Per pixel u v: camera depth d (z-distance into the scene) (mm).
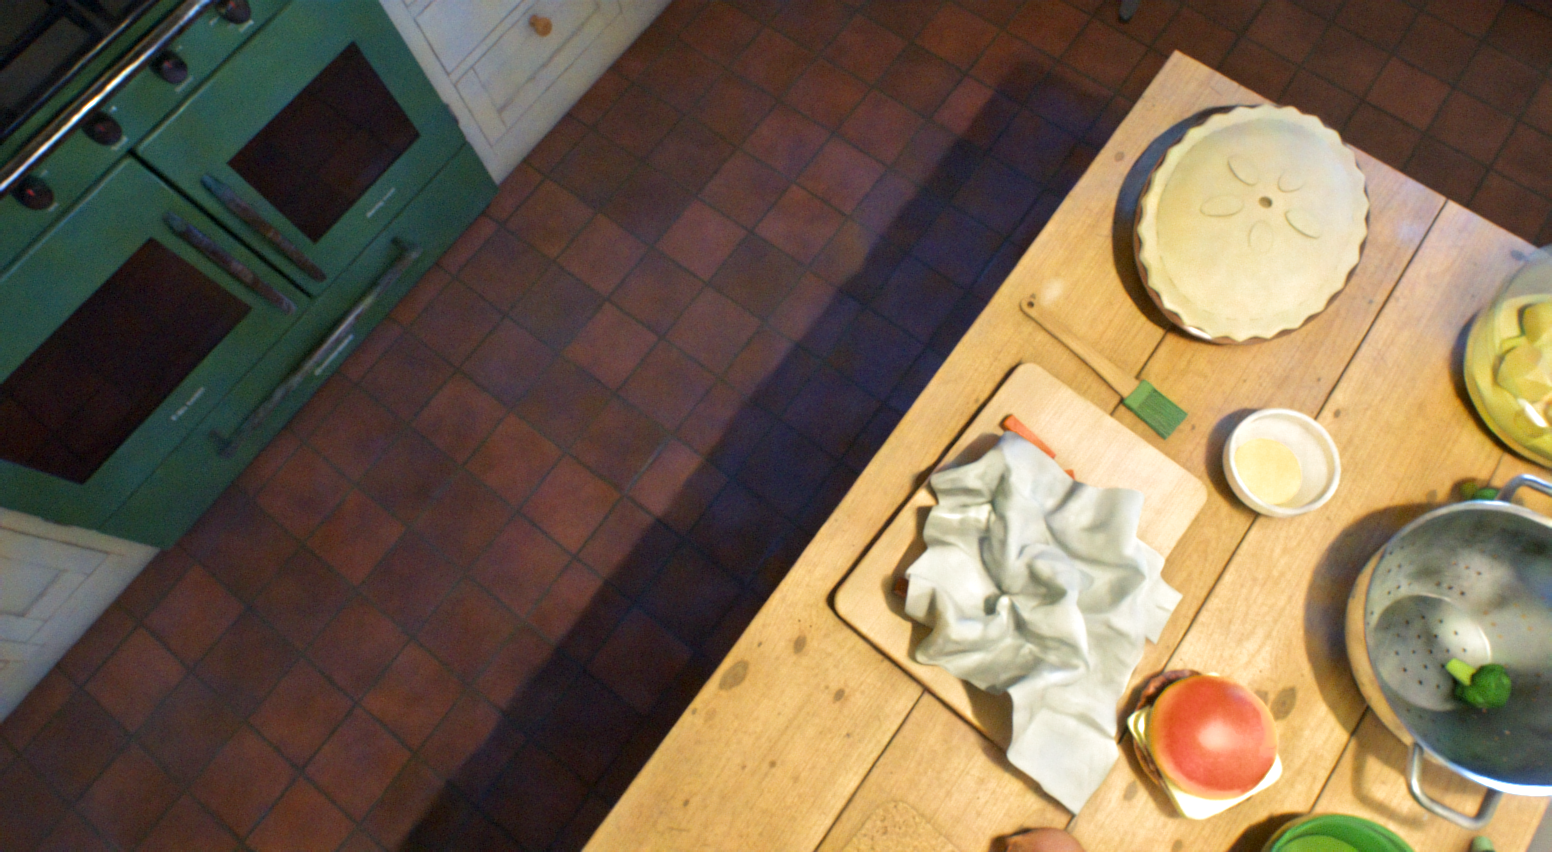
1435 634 834
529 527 1837
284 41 1338
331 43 1405
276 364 1700
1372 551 878
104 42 1135
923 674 837
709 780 836
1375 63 2101
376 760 1713
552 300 1984
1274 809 814
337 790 1700
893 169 2054
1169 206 914
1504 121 2046
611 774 1694
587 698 1736
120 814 1698
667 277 1991
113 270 1322
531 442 1890
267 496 1873
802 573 889
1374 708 757
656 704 1729
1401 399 922
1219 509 895
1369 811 811
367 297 1725
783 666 864
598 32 1977
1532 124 2041
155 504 1648
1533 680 799
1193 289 888
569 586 1800
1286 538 885
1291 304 883
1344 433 914
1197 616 866
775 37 2170
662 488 1853
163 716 1748
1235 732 741
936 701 850
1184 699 764
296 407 1812
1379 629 836
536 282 1998
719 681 862
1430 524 795
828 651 867
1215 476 905
